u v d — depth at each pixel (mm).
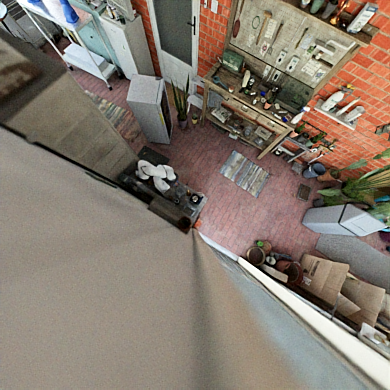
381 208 1830
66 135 769
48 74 588
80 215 210
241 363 88
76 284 98
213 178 2382
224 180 2389
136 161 1482
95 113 842
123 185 1429
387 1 1002
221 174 2409
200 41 1842
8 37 612
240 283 901
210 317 140
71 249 137
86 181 534
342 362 554
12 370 50
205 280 218
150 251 239
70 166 672
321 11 1165
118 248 183
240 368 83
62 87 647
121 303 105
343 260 2247
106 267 134
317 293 1685
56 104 659
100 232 196
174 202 1433
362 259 2278
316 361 451
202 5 1537
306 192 2415
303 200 2427
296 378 106
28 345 58
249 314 172
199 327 131
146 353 82
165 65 2452
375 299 1523
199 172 2384
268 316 598
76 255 125
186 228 831
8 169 215
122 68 2477
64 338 67
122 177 1252
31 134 638
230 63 1739
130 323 94
